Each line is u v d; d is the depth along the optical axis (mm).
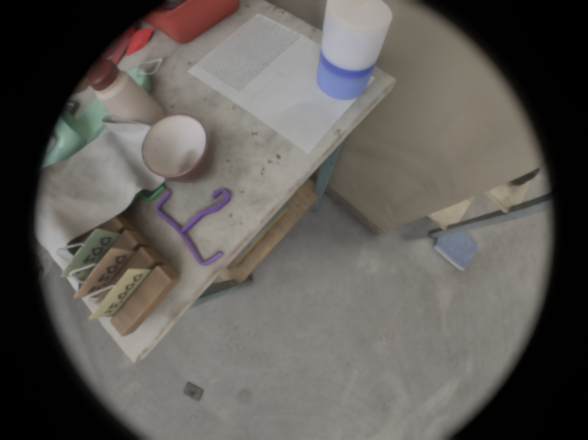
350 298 1004
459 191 466
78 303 986
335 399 931
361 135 565
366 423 912
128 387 925
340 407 925
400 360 959
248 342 971
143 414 904
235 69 322
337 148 493
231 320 986
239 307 995
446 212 927
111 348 955
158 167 255
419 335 977
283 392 936
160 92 316
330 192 1022
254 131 305
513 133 284
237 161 298
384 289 1011
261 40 332
